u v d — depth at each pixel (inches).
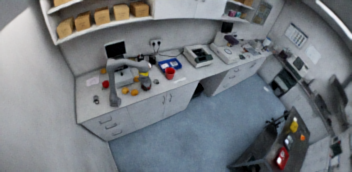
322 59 58.91
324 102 58.73
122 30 41.48
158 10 30.84
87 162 27.74
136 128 63.71
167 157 63.14
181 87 52.71
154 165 59.08
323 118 58.29
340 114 41.66
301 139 41.86
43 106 16.31
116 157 57.24
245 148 72.09
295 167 31.92
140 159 59.68
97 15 23.80
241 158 60.17
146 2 32.70
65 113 26.71
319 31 51.44
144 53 57.22
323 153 41.20
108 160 47.89
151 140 67.71
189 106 86.53
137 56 50.97
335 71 45.51
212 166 62.86
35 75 14.68
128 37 45.54
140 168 56.55
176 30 55.56
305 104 78.32
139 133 68.89
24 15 7.27
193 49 59.68
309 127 74.42
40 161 9.20
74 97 37.44
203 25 60.93
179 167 60.51
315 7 37.69
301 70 76.80
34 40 13.66
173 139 70.38
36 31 13.95
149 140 67.48
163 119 77.32
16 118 6.72
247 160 58.73
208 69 59.50
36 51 15.05
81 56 38.62
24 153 6.08
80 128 34.05
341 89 36.98
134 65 28.99
